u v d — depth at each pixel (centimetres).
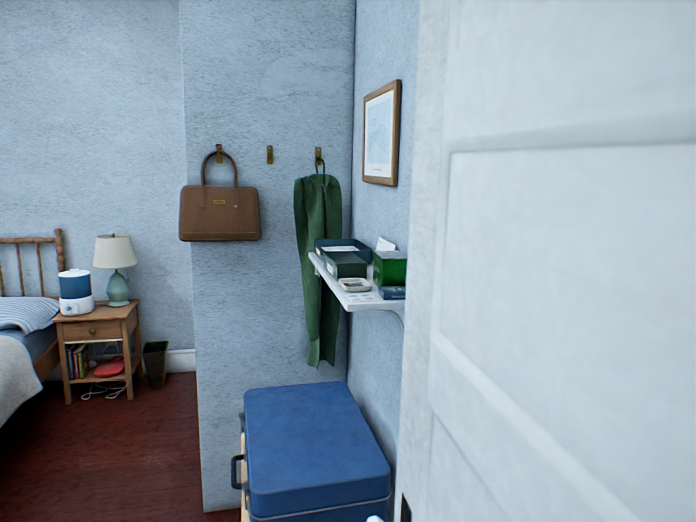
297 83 175.4
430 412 63.2
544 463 36.9
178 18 293.1
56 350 289.0
